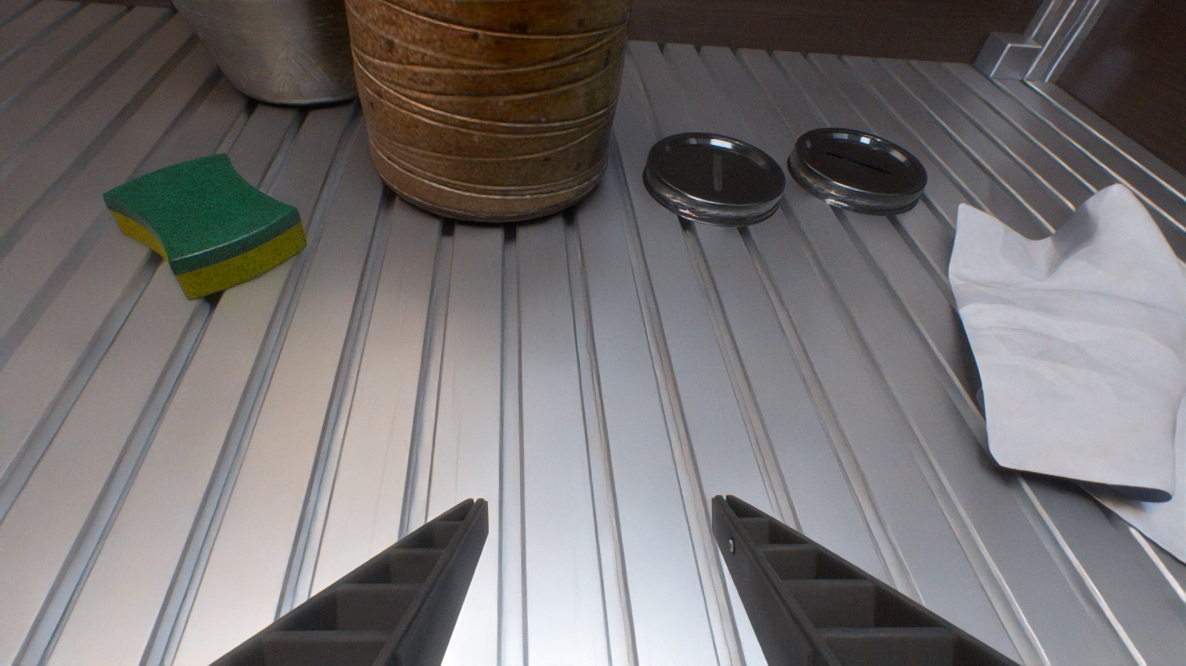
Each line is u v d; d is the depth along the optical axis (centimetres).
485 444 27.6
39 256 33.3
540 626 22.4
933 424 30.9
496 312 33.6
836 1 62.3
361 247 36.3
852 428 30.3
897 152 48.2
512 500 27.1
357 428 27.5
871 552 25.7
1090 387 30.0
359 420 27.9
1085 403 29.3
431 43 30.5
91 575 22.1
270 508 24.5
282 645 9.0
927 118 56.9
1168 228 46.9
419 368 30.3
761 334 34.4
